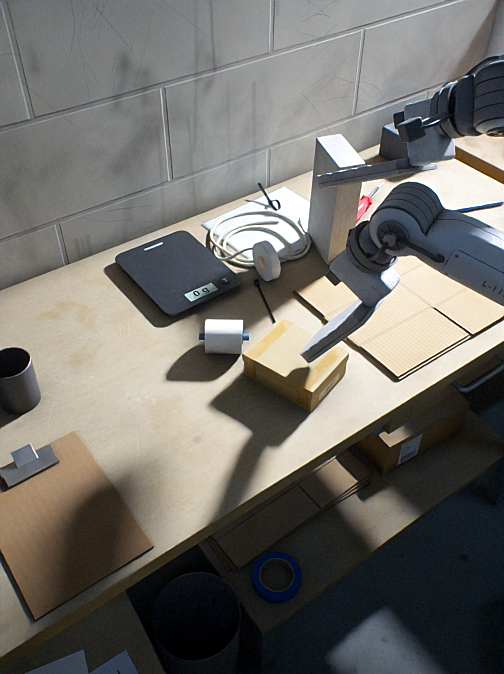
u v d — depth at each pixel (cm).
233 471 98.9
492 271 76.4
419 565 185.0
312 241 139.5
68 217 128.2
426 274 131.5
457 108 85.0
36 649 124.3
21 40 105.2
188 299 124.0
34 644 83.0
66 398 108.8
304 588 156.8
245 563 158.9
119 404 108.0
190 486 97.0
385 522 169.3
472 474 179.9
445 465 181.9
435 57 165.0
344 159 120.9
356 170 96.3
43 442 102.5
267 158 150.4
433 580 181.9
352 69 150.6
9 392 102.5
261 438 103.3
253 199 151.9
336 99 152.9
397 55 156.7
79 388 110.4
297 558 162.1
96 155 124.2
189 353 116.4
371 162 164.1
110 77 117.3
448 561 185.9
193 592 156.9
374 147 169.4
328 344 96.7
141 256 133.3
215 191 146.7
